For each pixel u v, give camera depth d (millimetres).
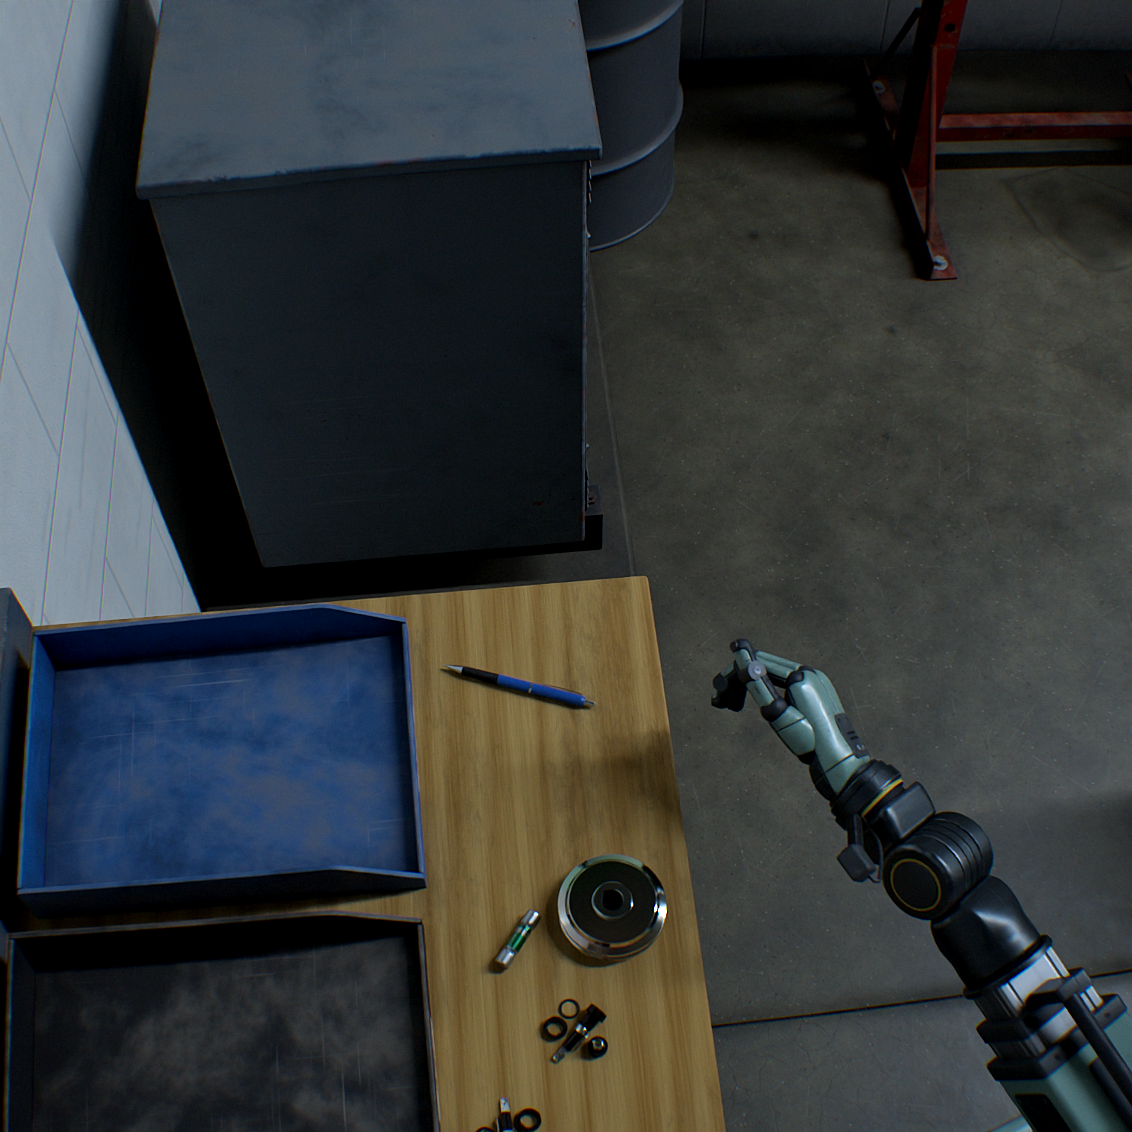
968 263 2906
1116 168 3065
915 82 2897
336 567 2409
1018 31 3228
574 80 1698
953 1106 2036
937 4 2733
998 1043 1163
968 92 3191
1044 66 3248
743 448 2660
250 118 1670
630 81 2600
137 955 1226
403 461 2108
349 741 1335
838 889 2218
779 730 1211
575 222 1748
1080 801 2288
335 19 1768
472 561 2428
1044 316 2831
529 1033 1196
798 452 2654
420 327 1877
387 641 1390
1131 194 3022
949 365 2763
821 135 3107
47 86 1661
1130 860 2232
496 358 1942
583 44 1736
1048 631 2454
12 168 1516
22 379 1522
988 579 2510
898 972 2146
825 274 2887
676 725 2369
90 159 1854
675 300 2850
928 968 2148
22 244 1544
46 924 1244
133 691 1362
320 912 1189
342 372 1934
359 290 1809
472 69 1711
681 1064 1181
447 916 1251
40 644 1336
